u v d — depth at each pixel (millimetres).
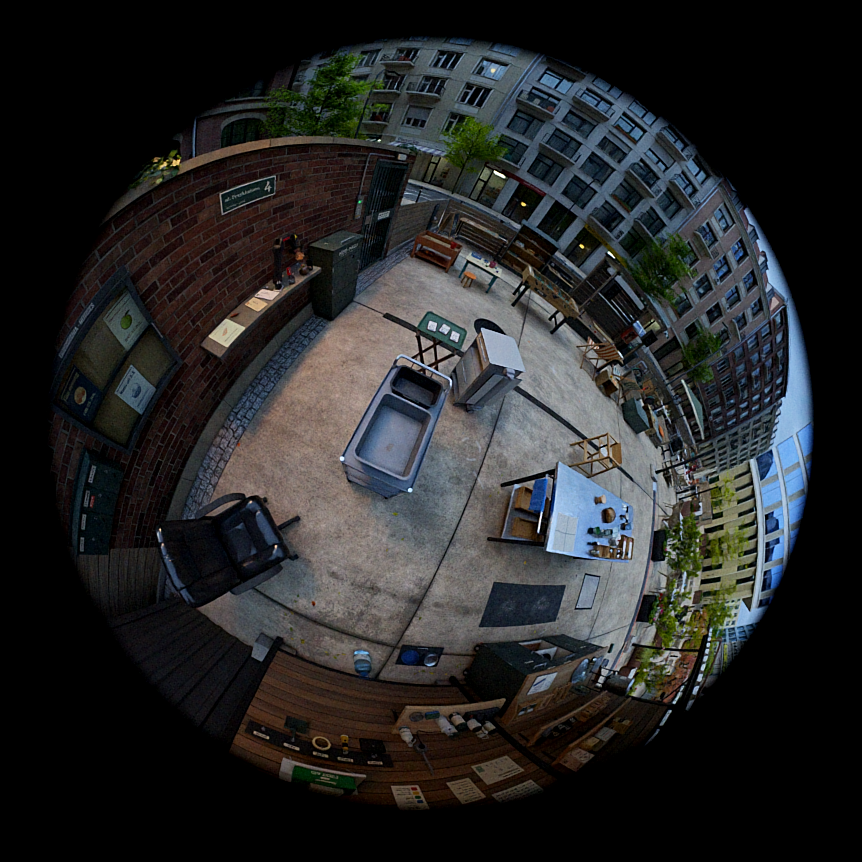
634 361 5923
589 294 4847
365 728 377
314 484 1758
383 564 1683
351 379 2268
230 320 1113
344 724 361
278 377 1980
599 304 4922
